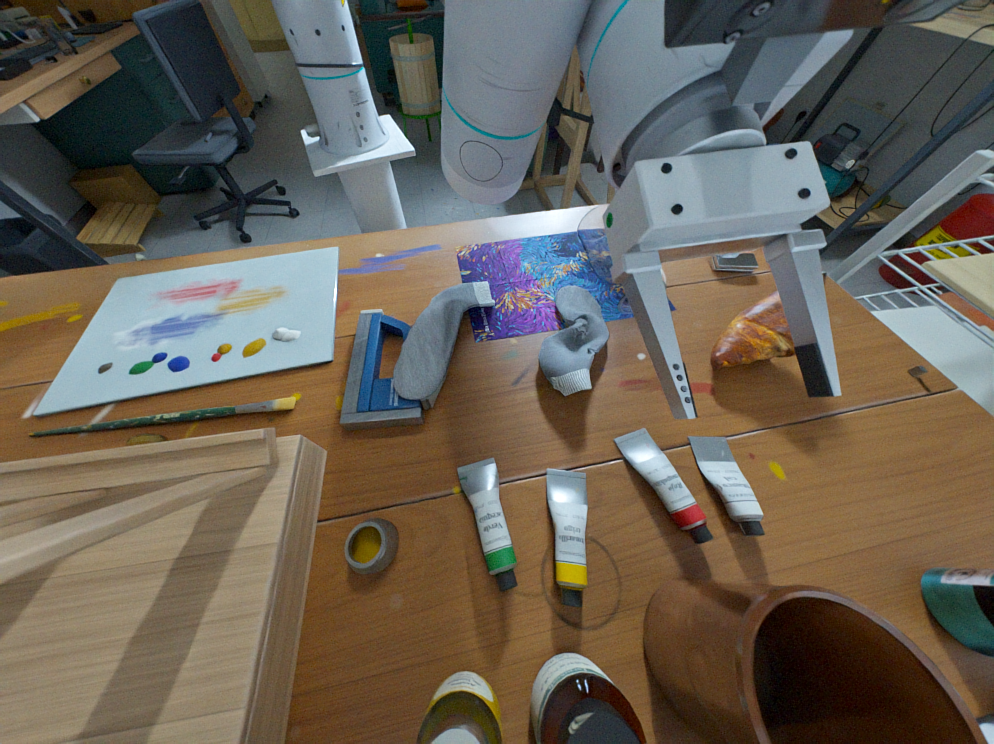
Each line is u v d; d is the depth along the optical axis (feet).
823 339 0.573
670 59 0.532
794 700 0.677
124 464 0.794
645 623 0.794
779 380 1.208
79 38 4.947
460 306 1.301
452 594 0.849
